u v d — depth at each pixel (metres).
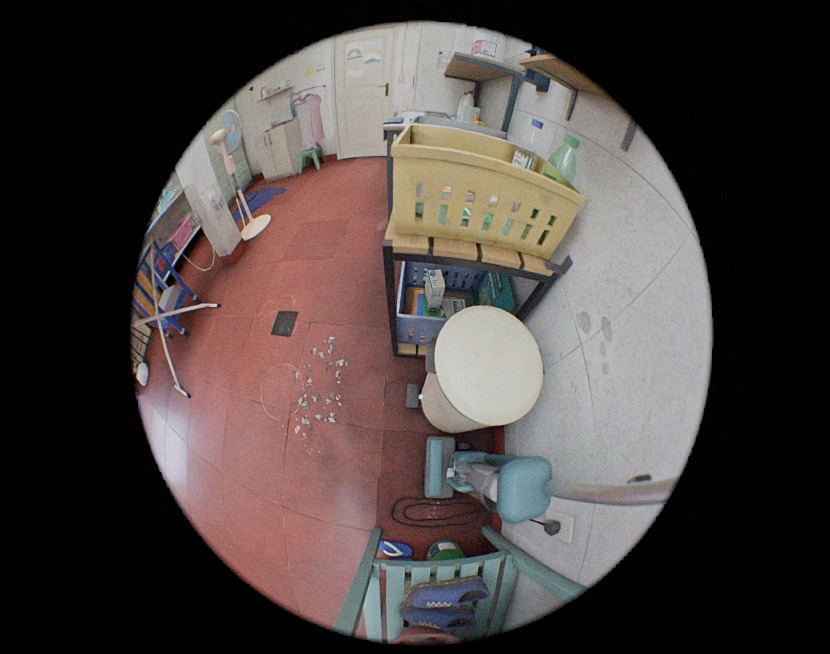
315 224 1.372
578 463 0.308
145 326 0.630
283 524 0.517
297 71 0.733
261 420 0.729
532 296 0.545
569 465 0.335
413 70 1.084
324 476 0.672
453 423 0.547
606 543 0.122
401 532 0.595
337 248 1.245
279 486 0.606
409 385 0.847
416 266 0.933
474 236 0.430
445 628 0.149
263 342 0.906
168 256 0.822
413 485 0.699
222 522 0.381
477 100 0.983
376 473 0.709
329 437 0.753
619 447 0.209
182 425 0.556
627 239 0.218
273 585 0.274
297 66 0.654
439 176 0.314
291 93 1.024
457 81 0.838
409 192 0.347
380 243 1.285
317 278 1.120
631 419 0.200
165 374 0.644
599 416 0.286
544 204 0.327
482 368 0.420
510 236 0.417
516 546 0.398
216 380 0.759
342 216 1.425
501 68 0.321
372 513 0.625
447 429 0.696
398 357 0.945
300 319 0.989
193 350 0.799
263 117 1.169
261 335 0.923
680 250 0.095
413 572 0.328
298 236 1.302
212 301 0.988
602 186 0.246
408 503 0.661
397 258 0.448
